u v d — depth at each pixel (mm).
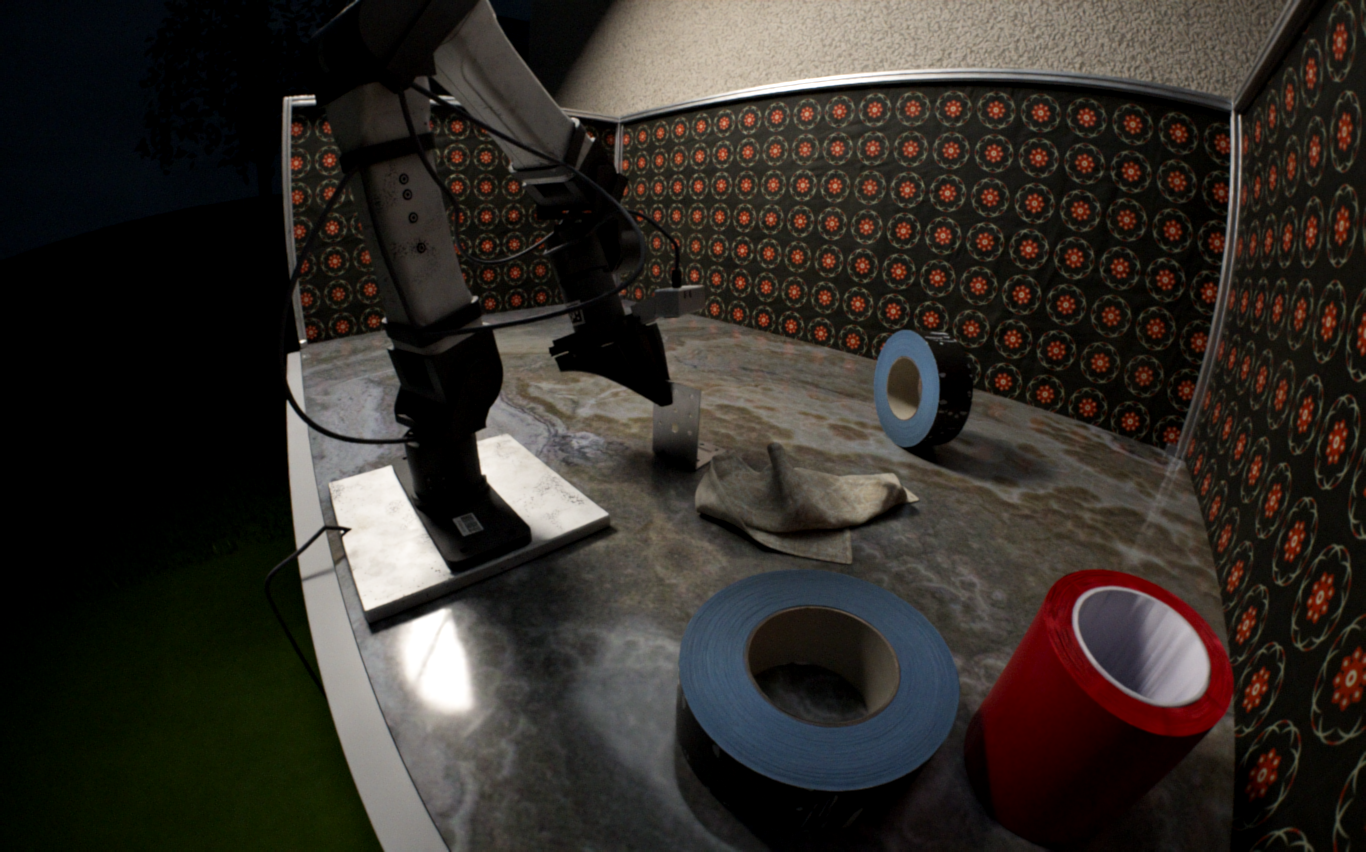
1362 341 109
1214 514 345
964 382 491
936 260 812
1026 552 363
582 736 218
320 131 820
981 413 691
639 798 186
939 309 831
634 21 1259
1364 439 100
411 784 176
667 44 1198
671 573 350
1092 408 654
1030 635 178
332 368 787
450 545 326
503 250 1247
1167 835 105
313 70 222
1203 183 423
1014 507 434
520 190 1222
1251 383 317
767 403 695
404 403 374
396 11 204
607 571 348
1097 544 363
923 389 516
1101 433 627
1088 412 660
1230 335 413
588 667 263
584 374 790
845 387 780
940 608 309
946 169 748
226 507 1651
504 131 355
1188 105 397
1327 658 82
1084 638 191
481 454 484
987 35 651
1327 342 157
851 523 405
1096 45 514
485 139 1103
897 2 744
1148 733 102
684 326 1172
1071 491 460
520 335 1040
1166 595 166
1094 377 642
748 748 171
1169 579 298
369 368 791
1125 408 609
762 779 160
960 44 695
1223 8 293
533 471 458
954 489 471
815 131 918
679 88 1215
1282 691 110
